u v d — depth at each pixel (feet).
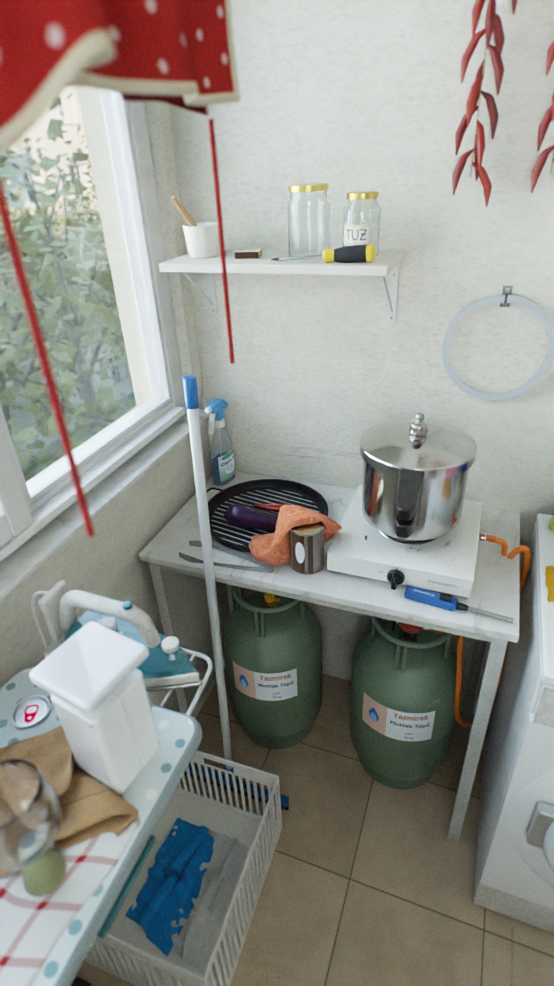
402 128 3.585
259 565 4.212
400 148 3.644
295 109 3.744
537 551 4.018
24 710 2.861
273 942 4.356
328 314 4.374
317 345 4.537
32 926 2.048
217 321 4.748
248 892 4.267
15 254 1.143
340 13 3.401
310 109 3.713
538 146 3.286
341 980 4.137
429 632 4.909
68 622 3.117
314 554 3.998
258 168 4.015
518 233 3.650
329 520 4.046
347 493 5.040
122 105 3.750
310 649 5.156
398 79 3.463
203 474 3.743
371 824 5.084
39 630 3.271
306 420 4.928
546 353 3.956
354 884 4.675
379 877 4.711
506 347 4.031
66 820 2.348
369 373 4.500
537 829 3.574
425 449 3.630
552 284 3.728
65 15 0.864
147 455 4.326
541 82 3.233
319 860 4.846
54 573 3.614
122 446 4.228
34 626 3.513
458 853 4.841
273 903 4.584
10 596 3.283
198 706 6.167
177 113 4.021
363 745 5.180
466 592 3.728
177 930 4.439
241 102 3.838
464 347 4.135
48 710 2.838
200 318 4.791
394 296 4.119
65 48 0.885
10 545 3.197
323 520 4.007
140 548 4.549
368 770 5.464
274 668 5.021
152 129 3.982
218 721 6.092
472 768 4.351
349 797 5.307
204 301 4.696
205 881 4.718
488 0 3.137
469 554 3.883
